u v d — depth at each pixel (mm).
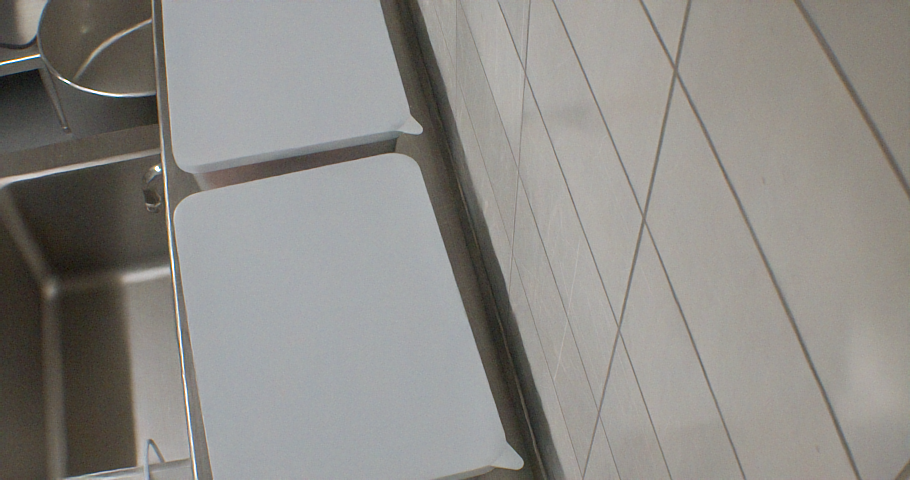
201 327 669
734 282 324
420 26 886
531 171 576
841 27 232
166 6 838
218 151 752
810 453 288
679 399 396
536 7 501
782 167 277
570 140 486
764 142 285
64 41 1832
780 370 300
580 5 431
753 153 294
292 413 636
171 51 809
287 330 669
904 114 213
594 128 445
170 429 1590
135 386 1631
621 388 474
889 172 224
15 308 1540
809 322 277
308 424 632
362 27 823
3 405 1386
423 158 869
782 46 263
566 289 545
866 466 255
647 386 434
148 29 1983
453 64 759
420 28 888
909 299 224
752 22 278
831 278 260
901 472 238
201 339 664
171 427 1592
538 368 653
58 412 1598
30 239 1636
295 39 816
